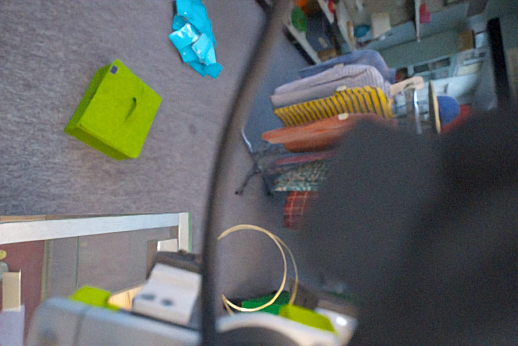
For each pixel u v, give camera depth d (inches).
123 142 48.11
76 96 47.72
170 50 67.62
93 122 43.89
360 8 118.12
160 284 4.80
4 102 39.23
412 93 58.16
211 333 2.91
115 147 47.91
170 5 68.98
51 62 44.85
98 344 3.79
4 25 40.02
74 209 45.84
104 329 3.79
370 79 59.69
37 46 43.35
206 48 72.67
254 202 94.95
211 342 2.86
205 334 2.90
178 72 69.29
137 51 59.33
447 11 149.11
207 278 3.12
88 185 48.11
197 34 71.21
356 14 146.13
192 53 70.86
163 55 65.54
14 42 40.86
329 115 63.90
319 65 73.30
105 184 50.72
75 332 3.76
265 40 2.51
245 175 91.59
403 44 177.31
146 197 58.00
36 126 42.29
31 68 42.40
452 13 150.86
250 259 89.68
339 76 60.76
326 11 119.22
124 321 3.85
